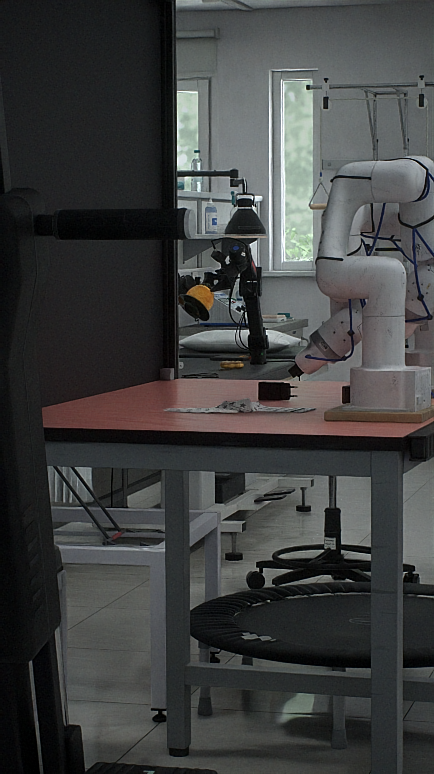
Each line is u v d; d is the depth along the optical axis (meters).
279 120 10.517
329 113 10.355
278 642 4.656
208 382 4.328
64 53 3.802
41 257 2.178
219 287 7.070
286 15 10.371
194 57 10.506
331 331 3.789
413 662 4.473
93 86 3.959
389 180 3.502
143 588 6.582
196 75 10.504
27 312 2.173
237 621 4.978
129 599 6.387
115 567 6.997
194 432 3.271
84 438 3.335
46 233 2.162
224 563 7.067
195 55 10.504
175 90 4.380
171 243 4.394
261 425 3.363
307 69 10.404
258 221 8.083
